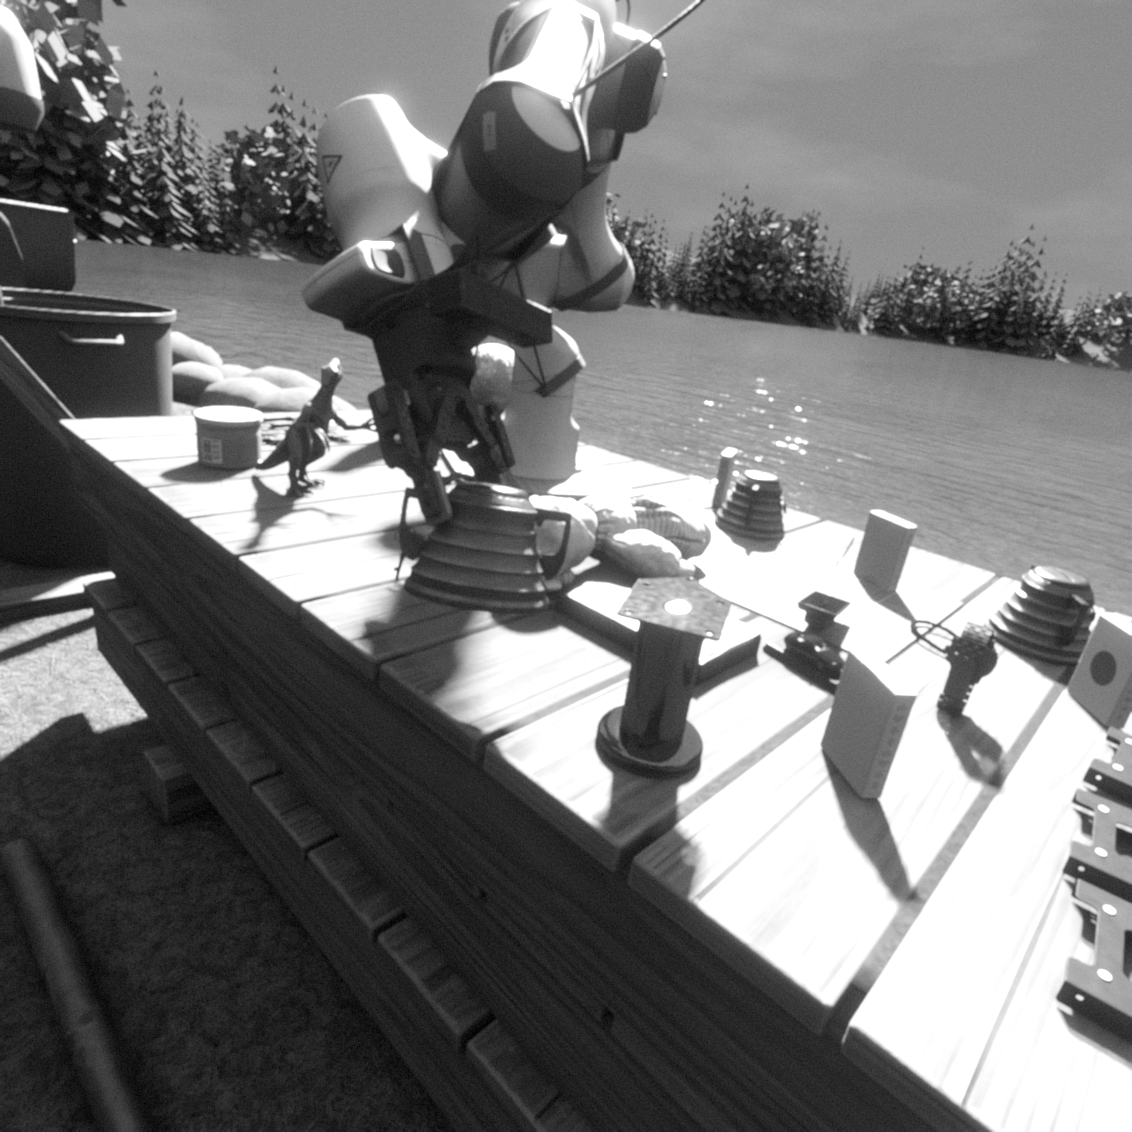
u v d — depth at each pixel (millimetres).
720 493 1256
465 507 522
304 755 862
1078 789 554
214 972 913
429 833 641
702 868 450
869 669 535
